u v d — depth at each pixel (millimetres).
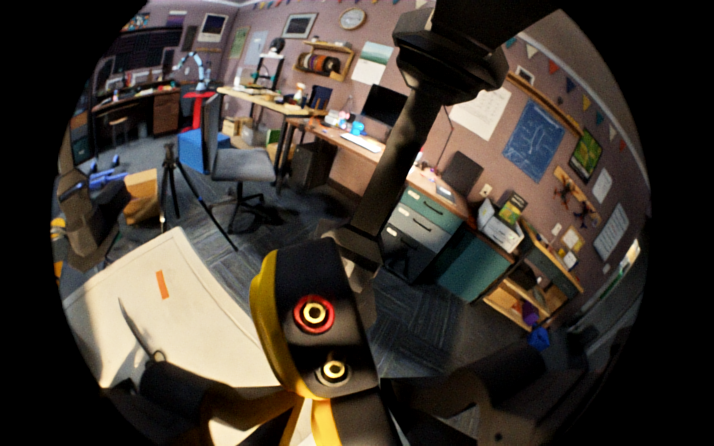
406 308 1350
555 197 1180
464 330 1323
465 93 162
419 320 1296
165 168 568
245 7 1665
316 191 2150
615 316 917
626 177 521
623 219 646
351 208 2129
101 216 202
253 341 271
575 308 1245
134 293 205
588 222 1000
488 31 51
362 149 1341
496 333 1373
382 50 1424
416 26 90
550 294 1409
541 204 1286
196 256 338
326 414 54
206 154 907
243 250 1243
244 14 1744
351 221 283
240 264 1153
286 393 56
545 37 512
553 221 1255
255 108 2420
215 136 1035
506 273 1293
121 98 948
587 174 889
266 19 1684
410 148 225
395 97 1427
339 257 62
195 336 227
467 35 66
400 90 1549
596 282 1011
